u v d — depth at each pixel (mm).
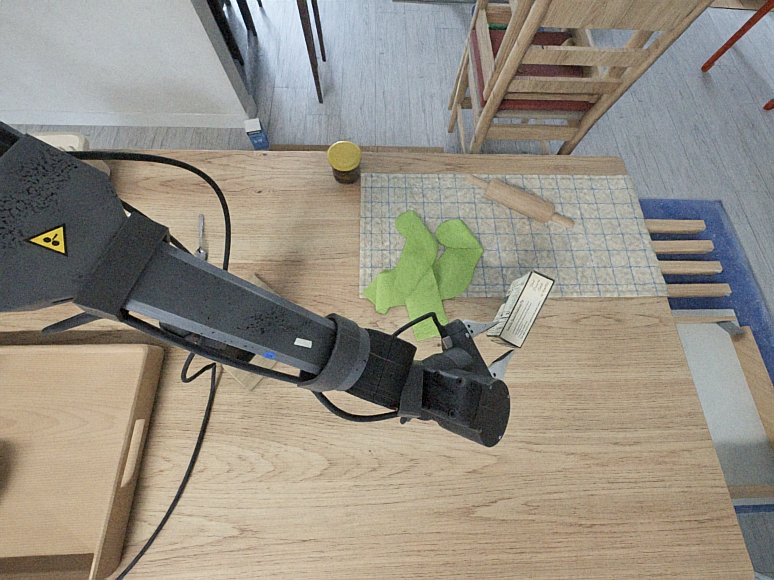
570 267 607
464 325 383
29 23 1150
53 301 152
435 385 265
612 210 654
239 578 434
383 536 457
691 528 476
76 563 427
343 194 644
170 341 202
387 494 474
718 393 1254
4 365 505
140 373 474
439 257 602
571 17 759
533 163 691
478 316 571
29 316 538
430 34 1914
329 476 479
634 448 509
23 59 1275
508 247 616
